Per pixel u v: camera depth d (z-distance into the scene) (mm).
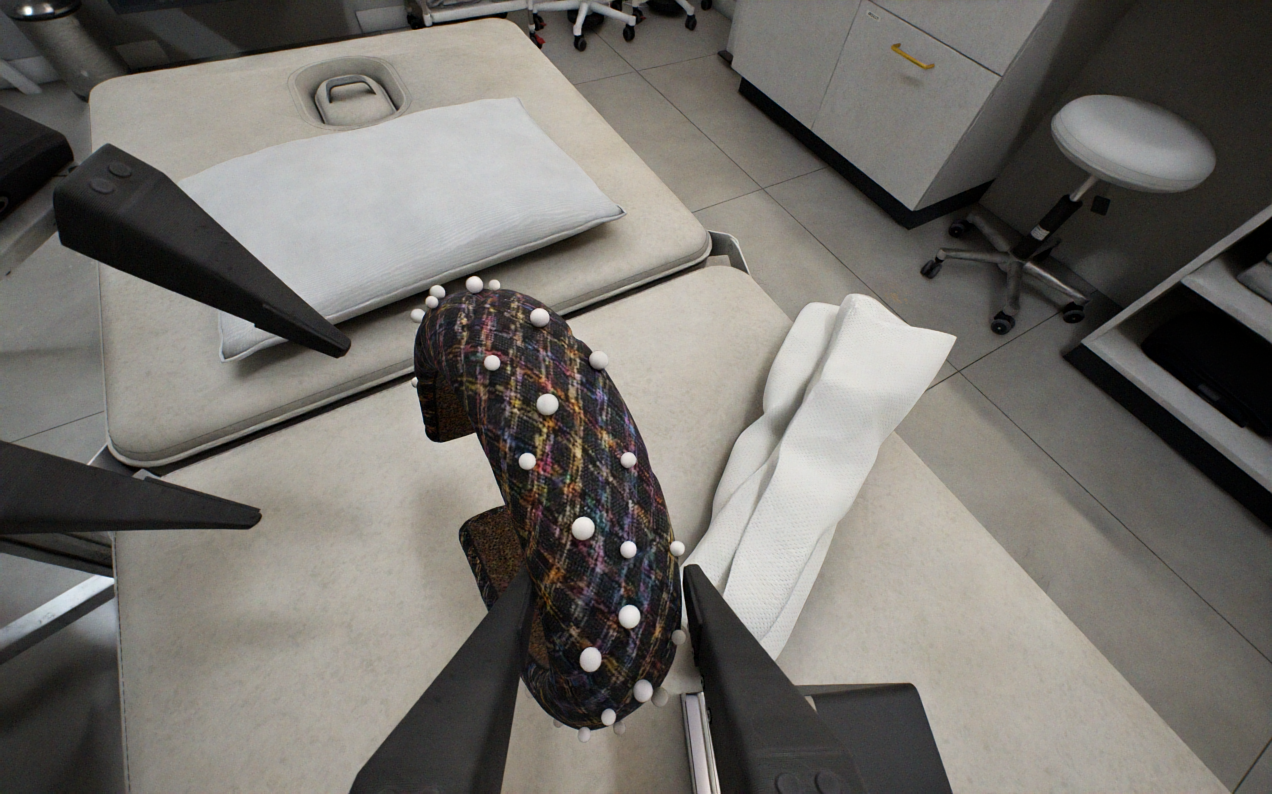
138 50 1804
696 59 2191
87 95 1657
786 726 97
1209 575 1092
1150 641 1008
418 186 512
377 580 384
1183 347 1204
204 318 505
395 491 423
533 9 2160
